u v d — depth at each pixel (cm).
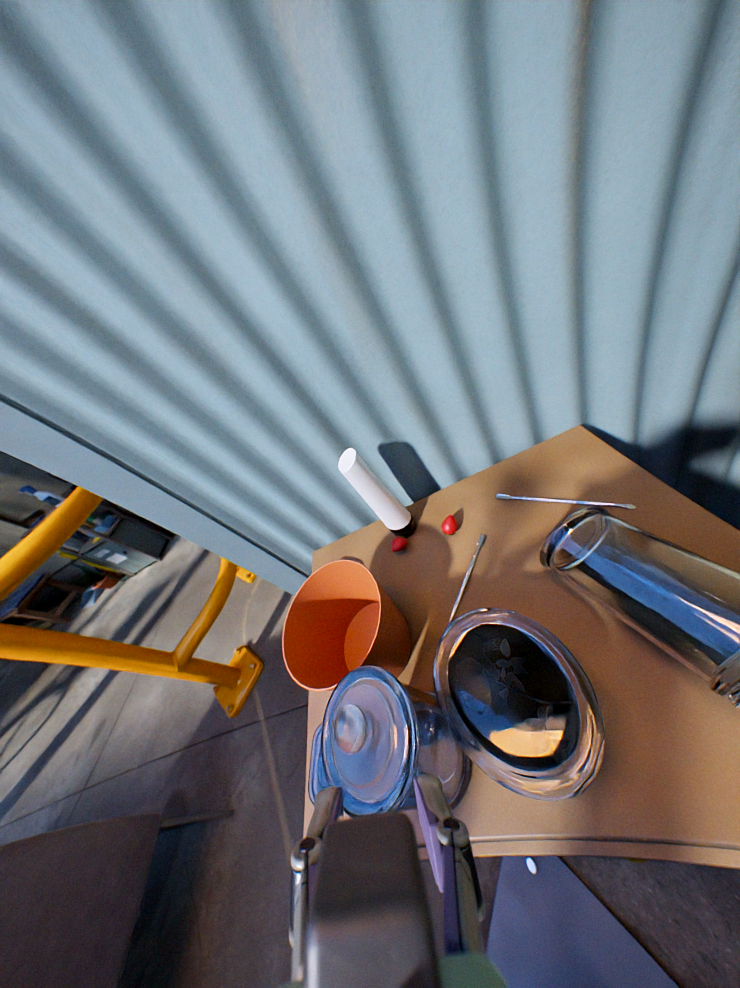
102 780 163.3
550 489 39.2
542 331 35.9
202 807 124.8
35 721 234.6
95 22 21.1
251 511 50.1
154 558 290.6
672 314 36.8
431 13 21.9
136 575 305.5
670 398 43.9
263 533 56.5
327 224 27.1
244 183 26.0
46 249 27.5
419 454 46.9
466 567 38.8
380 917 5.9
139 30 21.9
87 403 35.4
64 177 25.5
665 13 23.6
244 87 22.4
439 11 21.8
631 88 25.5
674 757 23.4
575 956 67.3
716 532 29.1
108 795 155.4
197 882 111.6
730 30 25.4
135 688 193.8
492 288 31.4
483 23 22.9
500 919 73.1
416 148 25.8
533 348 37.6
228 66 22.0
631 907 67.5
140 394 35.7
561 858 73.4
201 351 33.5
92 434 38.9
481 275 30.7
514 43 23.6
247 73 22.1
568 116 25.0
